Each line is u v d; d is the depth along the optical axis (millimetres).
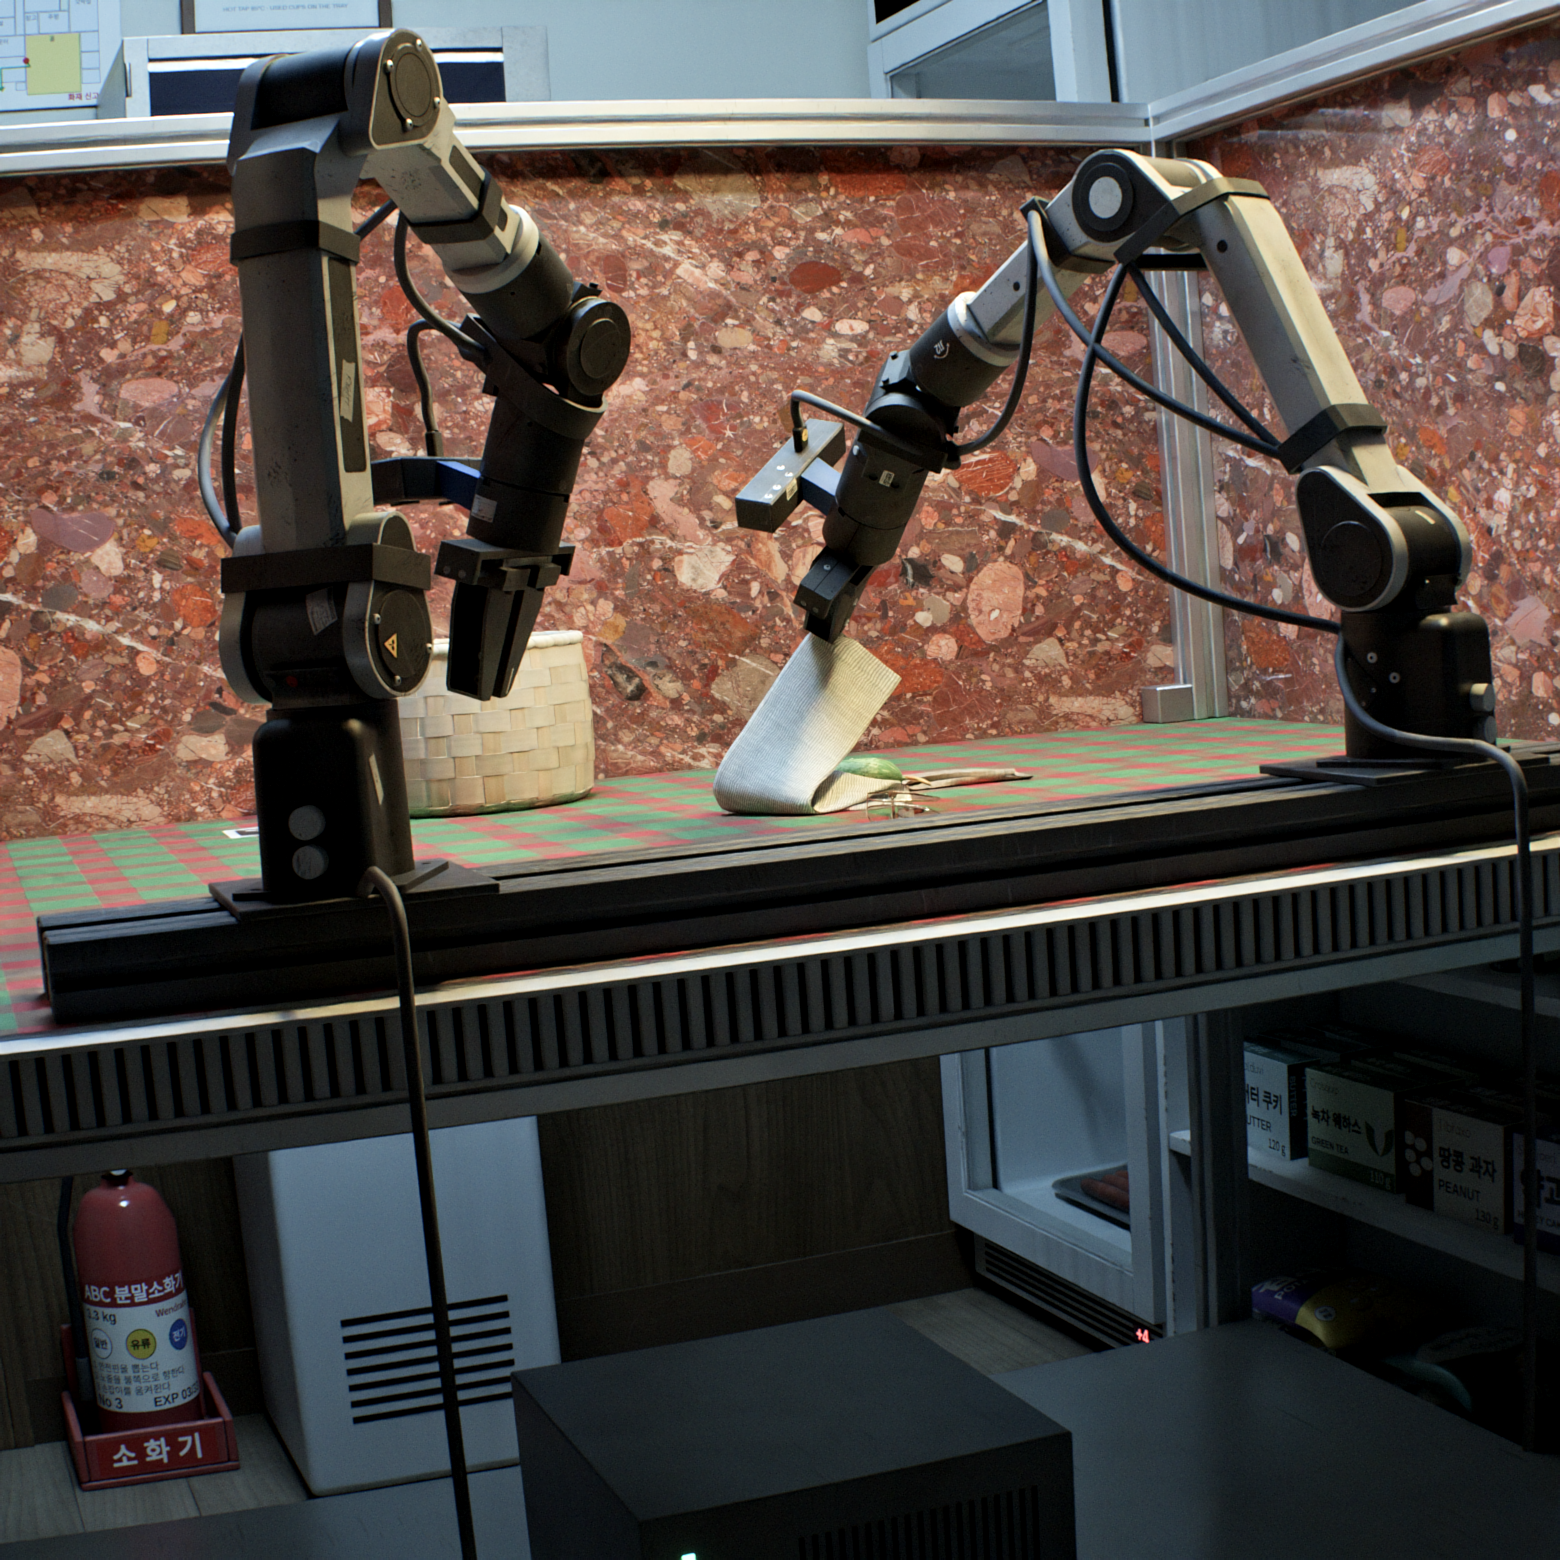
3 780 2057
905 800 1716
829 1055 1255
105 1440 2782
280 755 1165
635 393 2236
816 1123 3316
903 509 1729
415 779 1984
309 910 1150
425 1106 1121
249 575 1198
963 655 2364
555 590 2220
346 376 1185
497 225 1331
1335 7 2831
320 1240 2693
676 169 2237
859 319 2308
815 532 2304
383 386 2154
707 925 1230
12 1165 1114
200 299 2092
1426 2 1902
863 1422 1759
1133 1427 2178
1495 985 2164
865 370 2313
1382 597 1381
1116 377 2406
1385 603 1392
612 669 2243
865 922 1260
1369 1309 2606
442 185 1287
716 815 1853
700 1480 1664
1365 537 1383
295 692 1190
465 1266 2757
